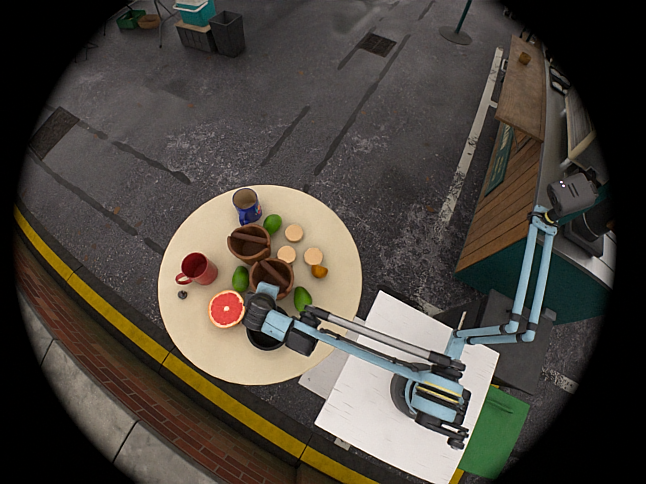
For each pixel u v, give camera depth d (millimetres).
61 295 1662
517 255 1239
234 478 1025
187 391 1570
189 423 1273
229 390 1574
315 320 477
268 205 948
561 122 1348
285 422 1526
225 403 1534
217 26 2491
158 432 1030
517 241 1175
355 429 703
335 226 924
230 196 958
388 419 714
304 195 968
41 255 1840
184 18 2604
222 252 876
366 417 716
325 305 821
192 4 2381
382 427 706
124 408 992
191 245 882
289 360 759
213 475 924
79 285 1765
